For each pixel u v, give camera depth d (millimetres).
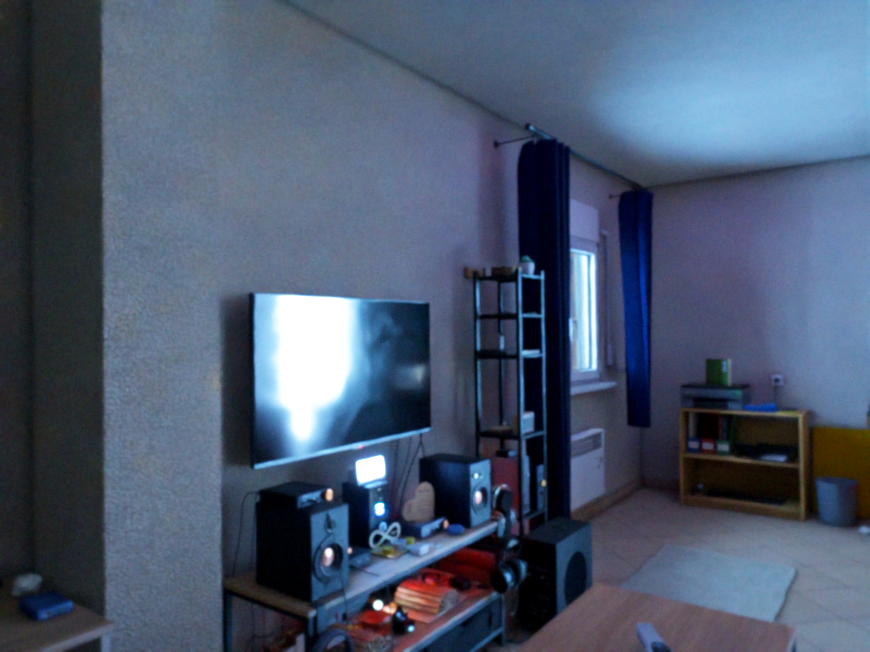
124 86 1459
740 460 4540
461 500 2551
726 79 3086
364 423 2445
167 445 1528
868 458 4395
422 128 2982
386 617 2324
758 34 2620
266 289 2229
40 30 1597
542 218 3387
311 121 2416
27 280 1618
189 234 1586
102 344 1412
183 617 1554
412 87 2926
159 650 1502
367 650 2054
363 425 2440
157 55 1526
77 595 1475
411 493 2864
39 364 1594
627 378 4677
